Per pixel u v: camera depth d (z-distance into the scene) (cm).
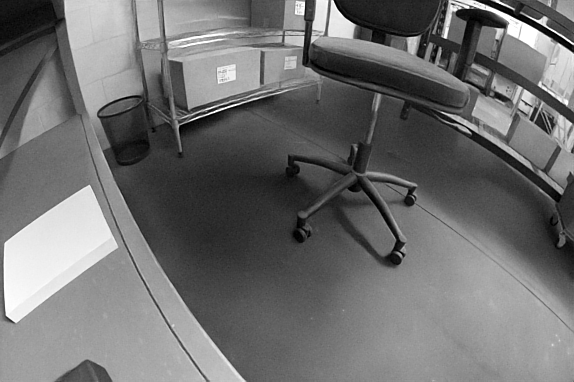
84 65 87.9
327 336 58.3
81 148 66.0
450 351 51.7
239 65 116.6
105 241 36.6
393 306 64.1
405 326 59.2
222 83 115.9
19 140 76.8
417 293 66.9
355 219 89.9
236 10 132.8
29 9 43.0
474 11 35.1
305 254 77.6
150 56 113.4
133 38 99.8
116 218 44.7
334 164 91.0
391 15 62.2
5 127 63.0
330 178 107.6
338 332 59.1
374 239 83.0
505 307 58.8
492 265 73.1
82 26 75.3
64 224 38.3
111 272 35.6
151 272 36.8
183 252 75.6
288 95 187.5
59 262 32.0
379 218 90.8
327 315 62.7
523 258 74.4
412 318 60.8
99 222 39.6
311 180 105.8
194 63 98.3
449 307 62.2
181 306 33.1
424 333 57.0
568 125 214.0
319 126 146.6
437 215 93.6
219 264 73.4
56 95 83.8
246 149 122.0
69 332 26.5
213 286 67.8
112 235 40.8
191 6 111.3
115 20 86.4
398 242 71.1
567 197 73.7
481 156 146.2
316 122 150.8
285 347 56.1
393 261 74.6
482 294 64.1
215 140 128.1
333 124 150.6
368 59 42.5
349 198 98.4
